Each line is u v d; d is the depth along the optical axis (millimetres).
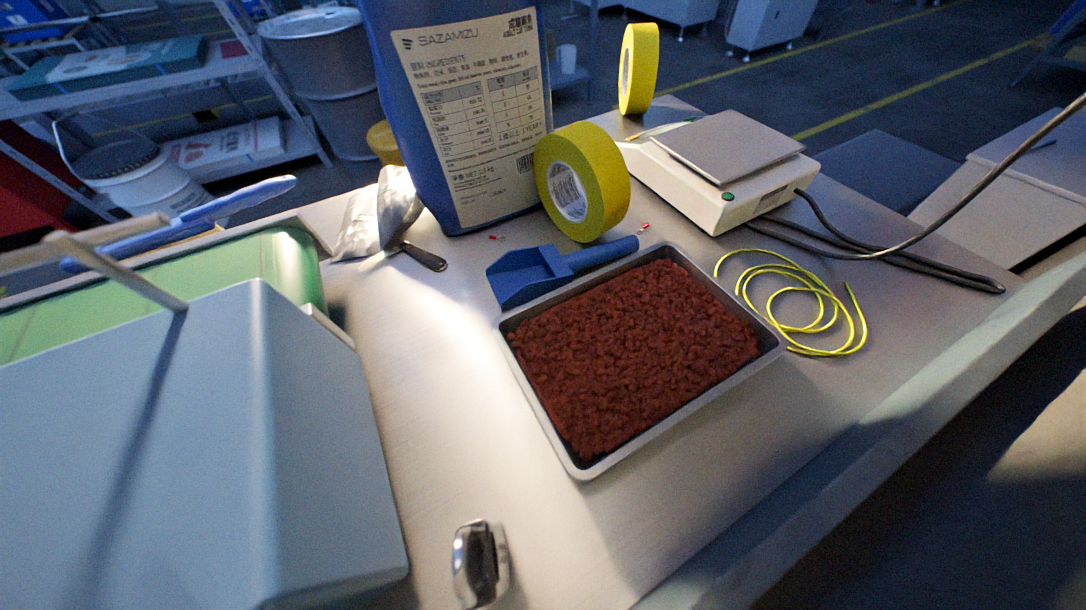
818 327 369
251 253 338
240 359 195
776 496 255
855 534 250
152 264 333
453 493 283
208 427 171
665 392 303
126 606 130
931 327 365
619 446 297
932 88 2503
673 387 300
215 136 2011
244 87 2250
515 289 394
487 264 443
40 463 163
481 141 378
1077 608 117
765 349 334
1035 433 223
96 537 144
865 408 315
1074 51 2220
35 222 1556
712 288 367
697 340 329
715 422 312
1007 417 265
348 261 455
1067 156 858
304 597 147
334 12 1549
